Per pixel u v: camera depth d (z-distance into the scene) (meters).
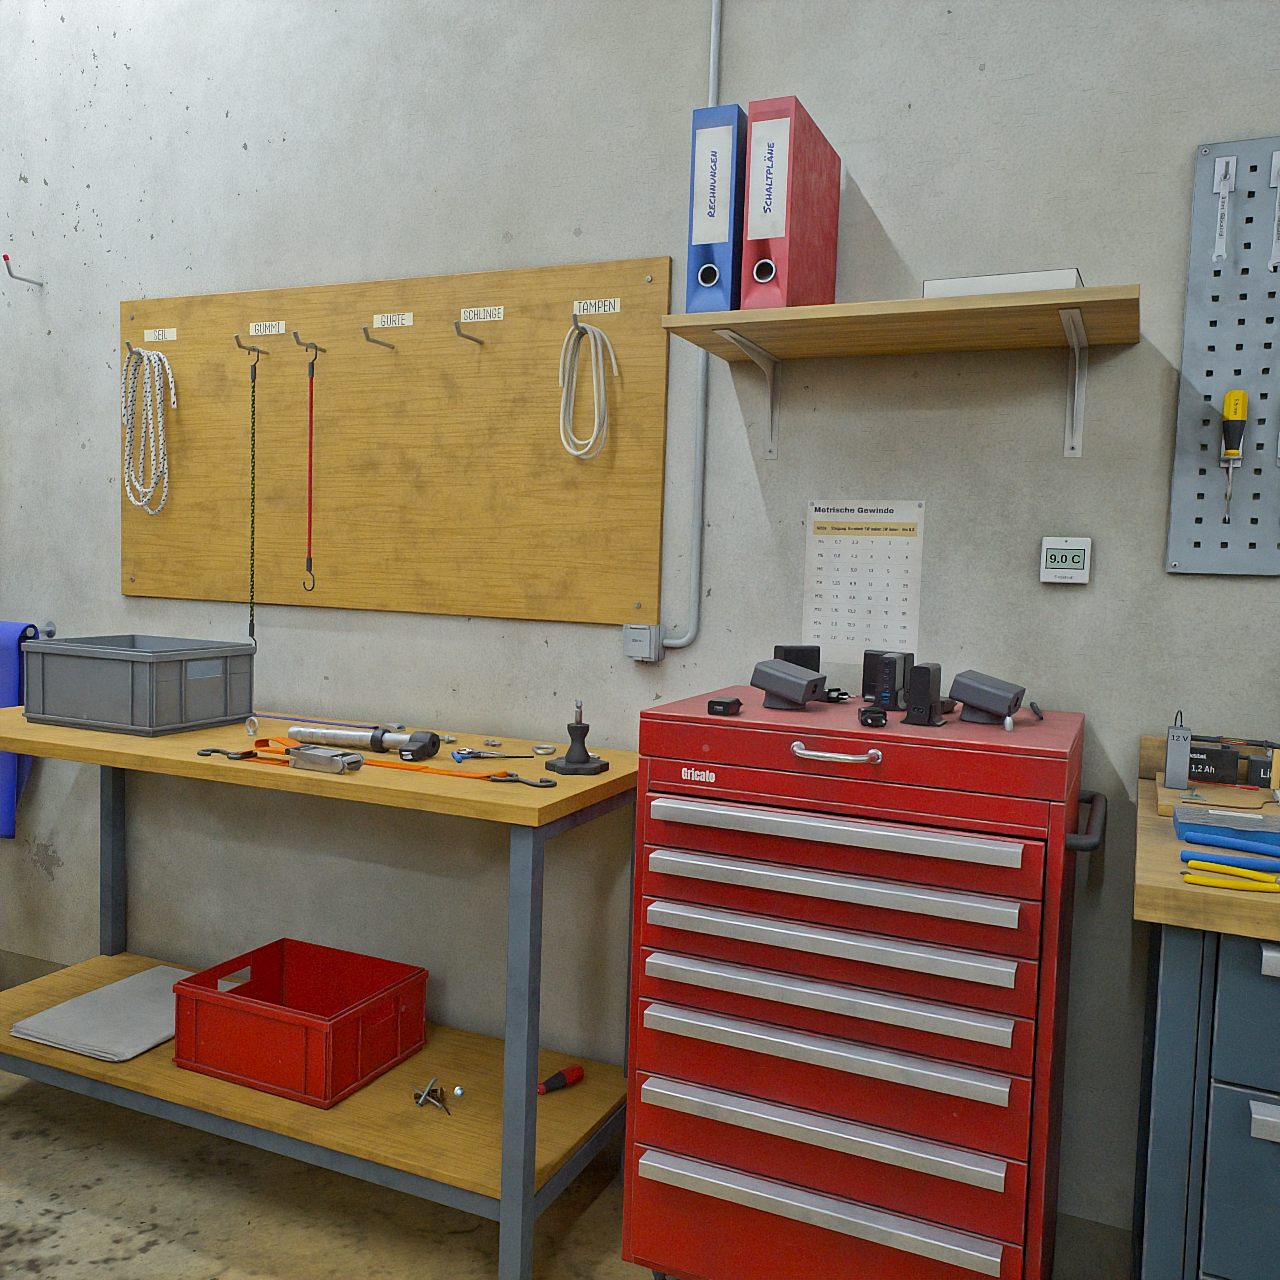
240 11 2.505
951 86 1.902
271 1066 2.075
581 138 2.185
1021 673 1.903
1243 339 1.734
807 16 1.994
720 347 1.945
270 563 2.537
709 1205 1.671
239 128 2.524
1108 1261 1.899
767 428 2.061
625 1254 1.753
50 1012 2.359
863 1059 1.529
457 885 2.393
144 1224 2.040
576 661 2.249
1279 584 1.743
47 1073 2.218
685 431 2.128
